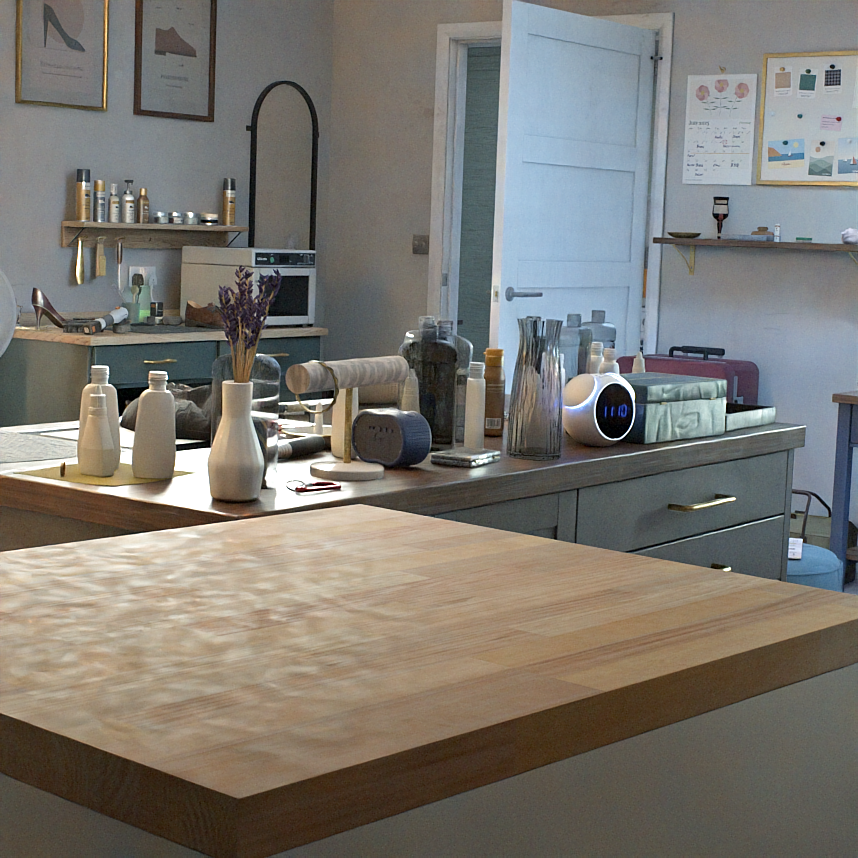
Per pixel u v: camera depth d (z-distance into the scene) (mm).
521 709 1125
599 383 2714
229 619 1348
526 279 6383
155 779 978
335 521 1806
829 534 6268
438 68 7578
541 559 1639
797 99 6602
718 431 2954
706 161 6853
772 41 6660
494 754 1093
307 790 971
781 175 6663
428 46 7625
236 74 7467
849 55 6468
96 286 6953
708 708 1276
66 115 6745
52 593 1417
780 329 6723
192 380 6666
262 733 1052
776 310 6728
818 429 6658
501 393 2828
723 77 6784
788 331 6704
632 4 7009
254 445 2084
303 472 2351
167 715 1083
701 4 6827
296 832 968
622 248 6919
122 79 6955
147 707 1099
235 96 7475
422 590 1480
